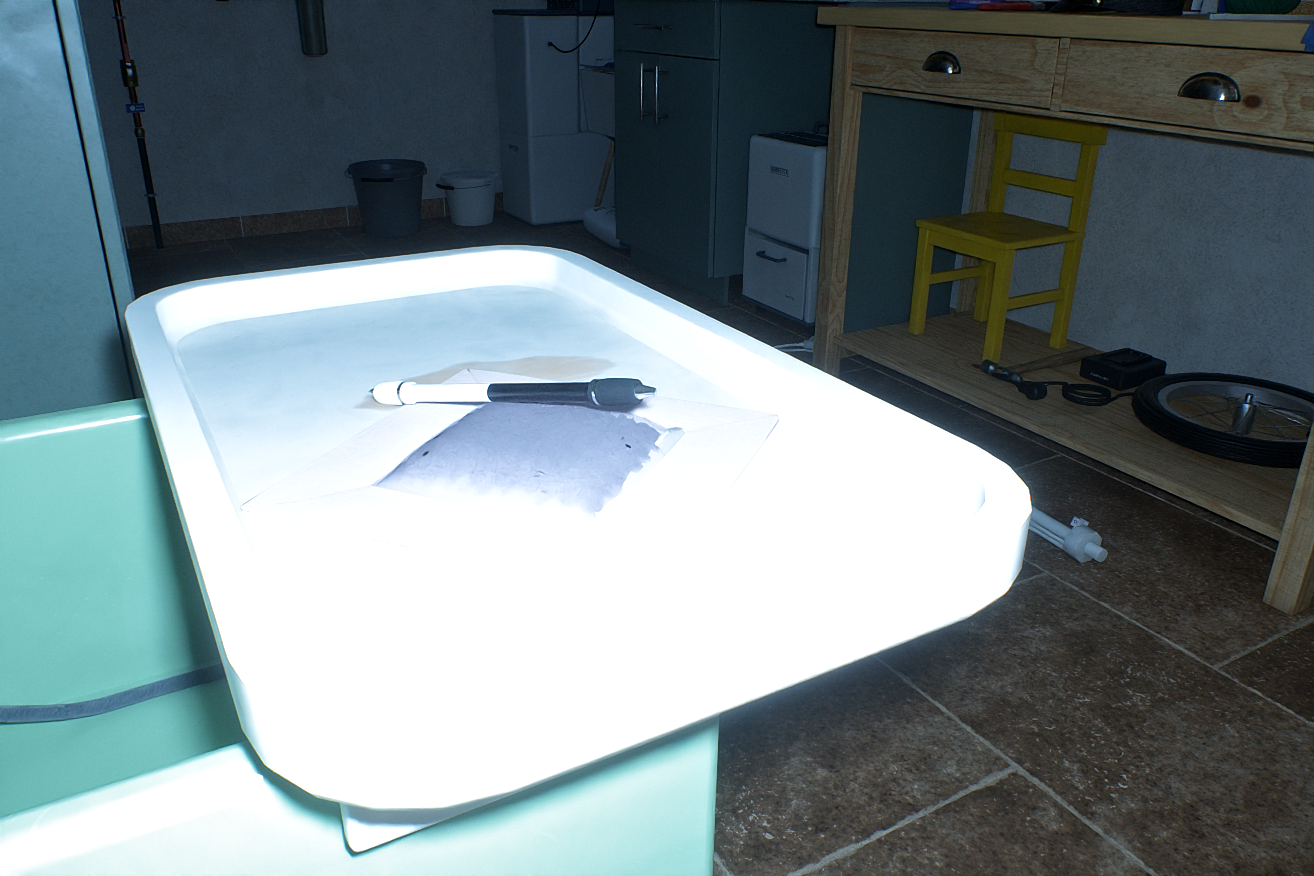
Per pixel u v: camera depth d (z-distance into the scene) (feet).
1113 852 3.732
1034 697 4.562
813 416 1.366
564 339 1.725
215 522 0.990
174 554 1.721
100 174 3.369
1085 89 5.662
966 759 4.189
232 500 1.167
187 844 0.850
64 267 3.405
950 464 1.156
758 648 0.853
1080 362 7.553
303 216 13.154
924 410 7.697
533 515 1.144
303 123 12.795
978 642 4.949
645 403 1.437
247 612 0.848
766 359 1.443
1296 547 5.074
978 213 8.066
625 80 10.688
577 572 1.020
